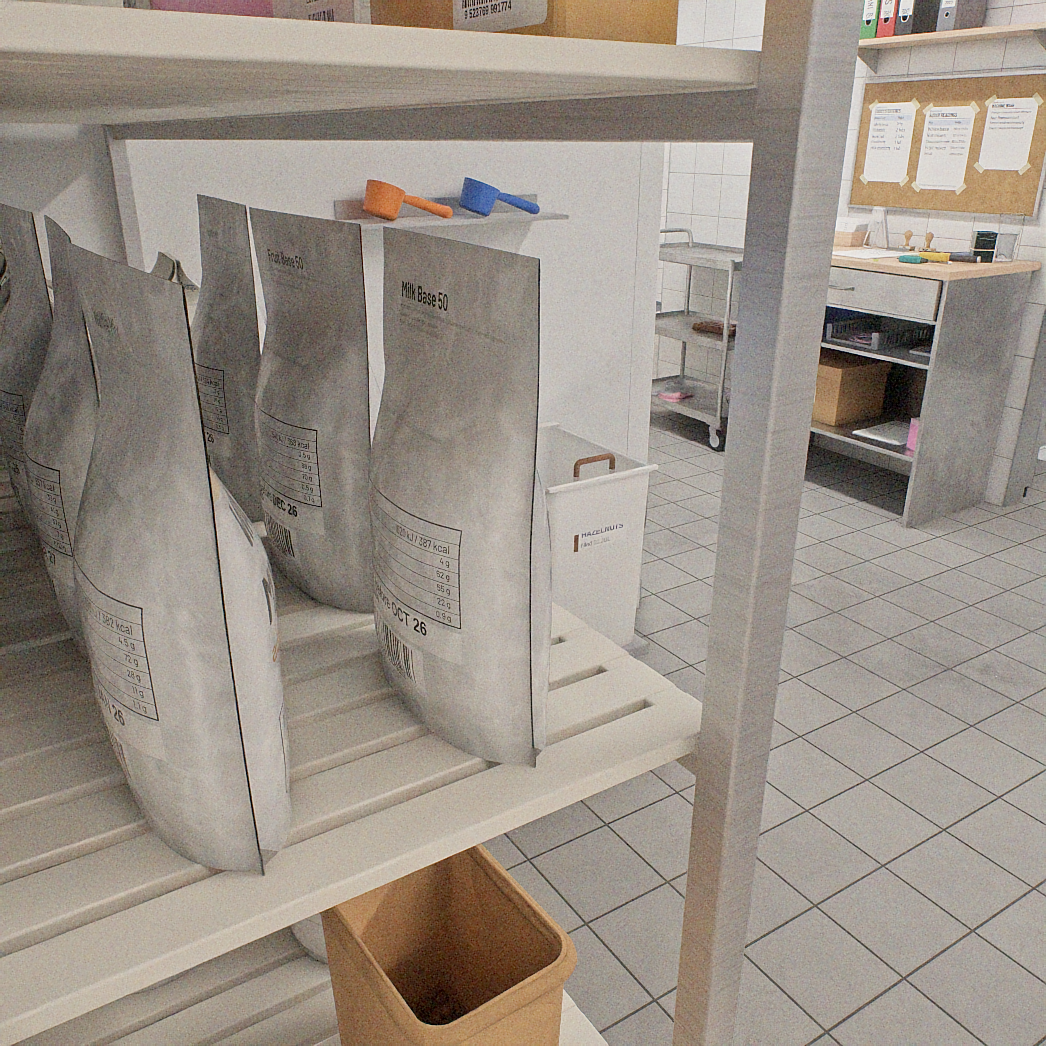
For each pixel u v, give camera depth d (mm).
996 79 3407
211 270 918
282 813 488
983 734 2316
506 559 507
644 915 1774
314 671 652
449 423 518
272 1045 827
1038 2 3246
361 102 676
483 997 805
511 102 617
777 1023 1558
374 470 578
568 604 2158
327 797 525
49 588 768
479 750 557
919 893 1827
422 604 543
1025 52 3317
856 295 3489
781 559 513
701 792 586
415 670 569
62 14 288
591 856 1920
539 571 523
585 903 1802
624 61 398
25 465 635
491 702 541
